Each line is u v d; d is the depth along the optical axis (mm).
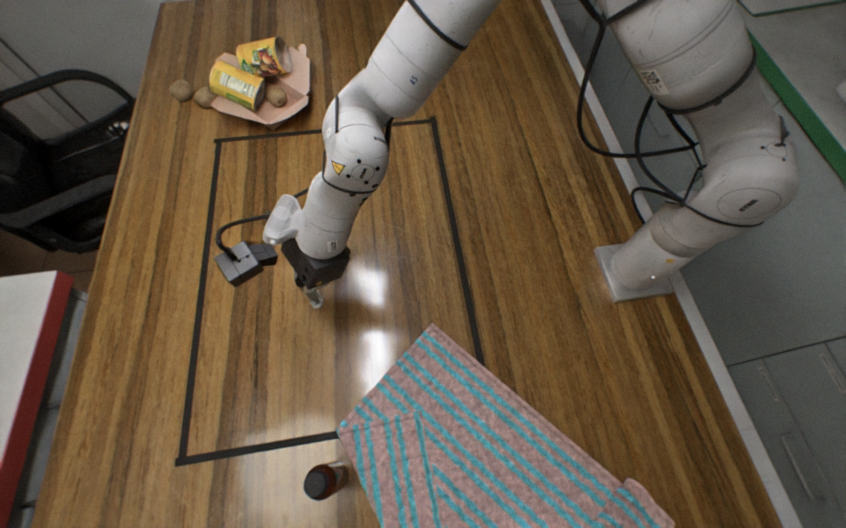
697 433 626
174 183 846
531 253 769
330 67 1007
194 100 956
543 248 774
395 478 591
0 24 1283
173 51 1036
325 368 672
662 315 712
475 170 859
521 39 1054
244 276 474
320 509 582
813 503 1059
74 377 667
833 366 962
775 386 1125
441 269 754
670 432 626
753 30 1041
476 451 611
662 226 580
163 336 697
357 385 660
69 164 1341
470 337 695
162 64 1014
